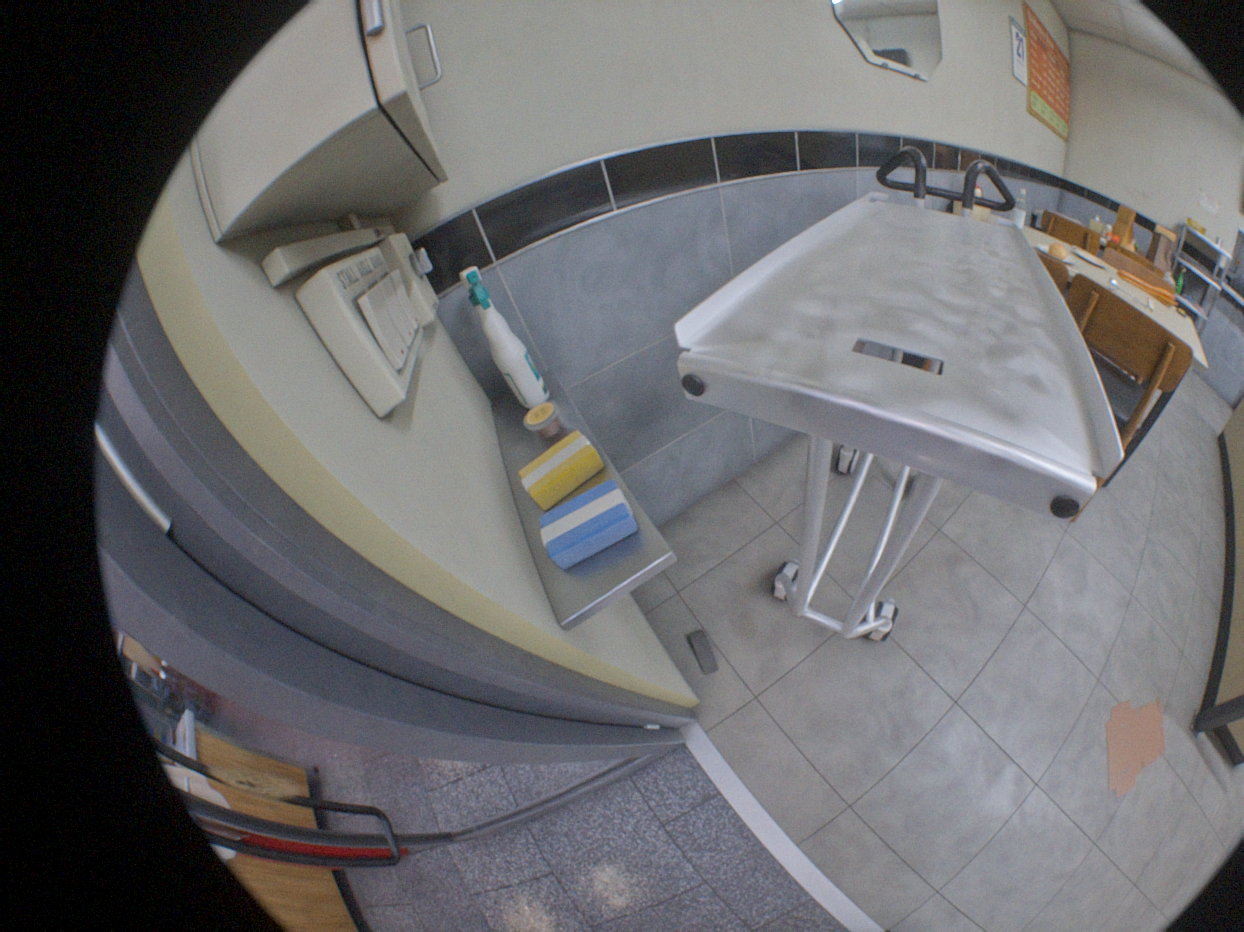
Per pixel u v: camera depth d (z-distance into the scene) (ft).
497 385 2.142
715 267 2.583
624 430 3.060
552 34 0.867
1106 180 4.231
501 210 1.488
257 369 0.228
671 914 1.601
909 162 2.813
